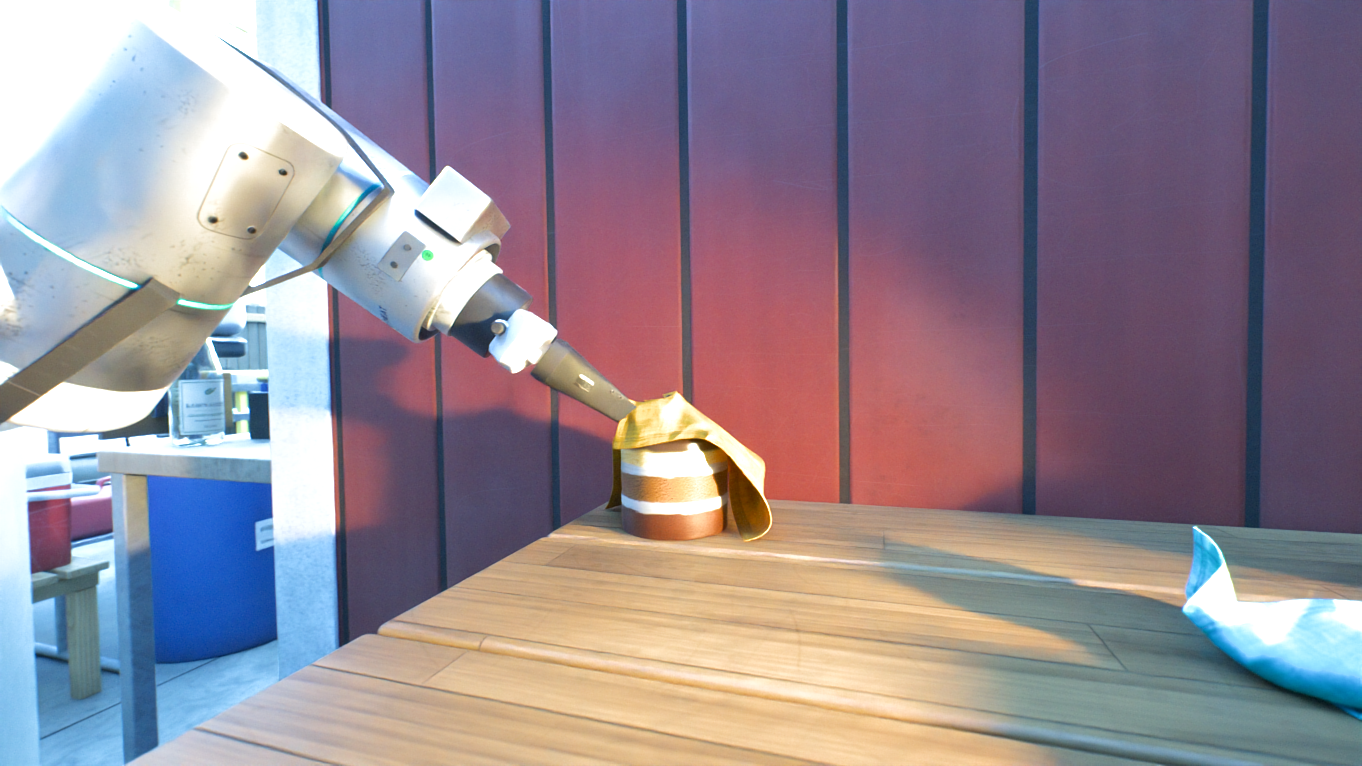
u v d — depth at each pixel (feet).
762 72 1.752
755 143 1.765
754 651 0.838
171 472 3.104
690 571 1.163
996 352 1.586
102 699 5.572
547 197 1.995
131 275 0.884
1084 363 1.523
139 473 3.184
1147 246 1.473
